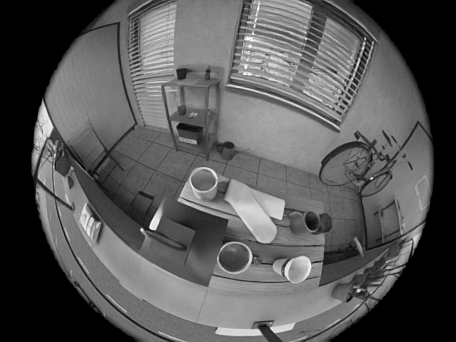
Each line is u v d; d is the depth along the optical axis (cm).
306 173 153.5
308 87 189.1
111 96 85.7
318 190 137.5
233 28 49.6
